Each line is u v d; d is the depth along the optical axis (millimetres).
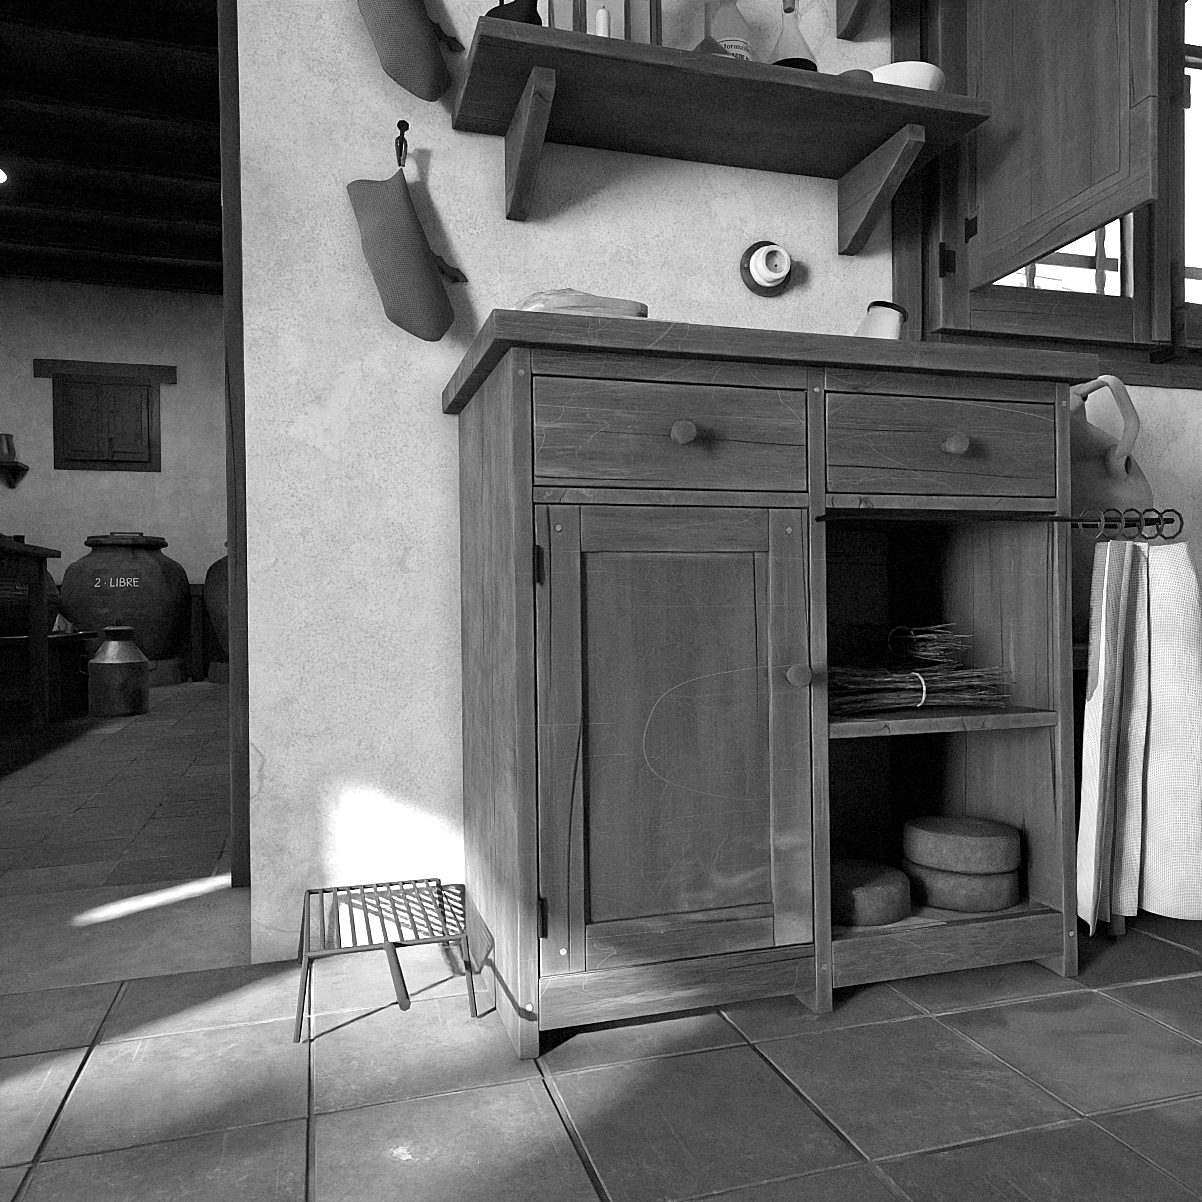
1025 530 1375
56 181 5303
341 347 1441
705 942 1162
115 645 4605
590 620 1128
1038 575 1352
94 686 4557
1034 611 1360
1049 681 1334
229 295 1778
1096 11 1398
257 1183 875
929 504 1257
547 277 1537
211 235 6076
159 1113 997
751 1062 1086
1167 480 1904
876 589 1695
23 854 2046
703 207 1616
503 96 1393
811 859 1205
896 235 1713
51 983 1344
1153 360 1881
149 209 5473
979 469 1280
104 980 1351
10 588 4259
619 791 1138
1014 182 1571
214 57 3874
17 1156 927
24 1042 1166
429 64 1423
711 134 1514
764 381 1188
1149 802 1332
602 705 1132
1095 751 1307
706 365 1165
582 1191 855
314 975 1356
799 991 1199
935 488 1260
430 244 1482
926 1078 1047
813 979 1205
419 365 1476
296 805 1420
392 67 1388
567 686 1112
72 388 6750
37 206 5320
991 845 1315
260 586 1406
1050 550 1329
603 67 1321
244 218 1401
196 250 6118
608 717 1134
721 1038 1145
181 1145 938
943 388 1264
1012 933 1292
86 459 6791
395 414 1465
